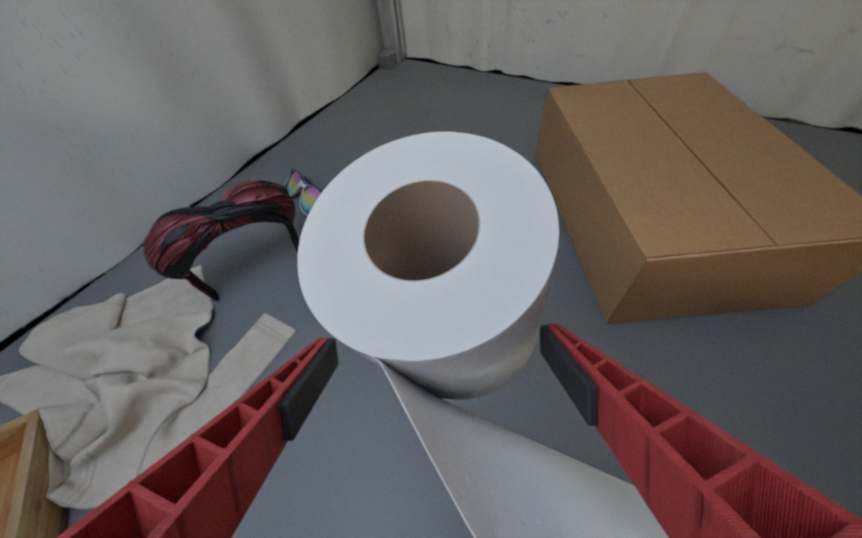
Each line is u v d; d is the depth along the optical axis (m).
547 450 0.112
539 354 0.422
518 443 0.104
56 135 0.465
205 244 0.430
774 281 0.383
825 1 0.549
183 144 0.596
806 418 0.359
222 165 0.670
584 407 0.068
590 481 0.100
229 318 0.487
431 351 0.076
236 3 0.602
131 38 0.492
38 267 0.492
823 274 0.378
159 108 0.548
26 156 0.442
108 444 0.384
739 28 0.626
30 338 0.474
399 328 0.079
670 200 0.387
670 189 0.398
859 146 0.612
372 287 0.086
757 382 0.384
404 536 0.324
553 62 0.806
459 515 0.330
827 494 0.320
